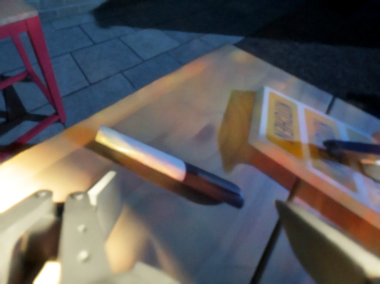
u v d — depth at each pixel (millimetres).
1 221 53
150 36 1686
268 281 98
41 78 1147
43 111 946
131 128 168
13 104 972
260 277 99
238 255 105
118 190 92
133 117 178
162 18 2058
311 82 1283
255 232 114
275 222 119
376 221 117
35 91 1056
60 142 153
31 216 57
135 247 105
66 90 1077
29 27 386
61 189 126
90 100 1024
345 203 126
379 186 127
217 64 260
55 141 154
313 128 164
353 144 133
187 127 172
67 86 1104
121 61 1344
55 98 669
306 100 211
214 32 1836
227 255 105
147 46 1538
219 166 145
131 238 108
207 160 148
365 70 1440
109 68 1269
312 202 129
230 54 284
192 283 96
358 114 198
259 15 2319
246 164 148
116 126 169
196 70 245
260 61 272
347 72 1404
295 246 59
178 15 2156
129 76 1211
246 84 228
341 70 1420
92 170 137
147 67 1302
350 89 1246
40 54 463
